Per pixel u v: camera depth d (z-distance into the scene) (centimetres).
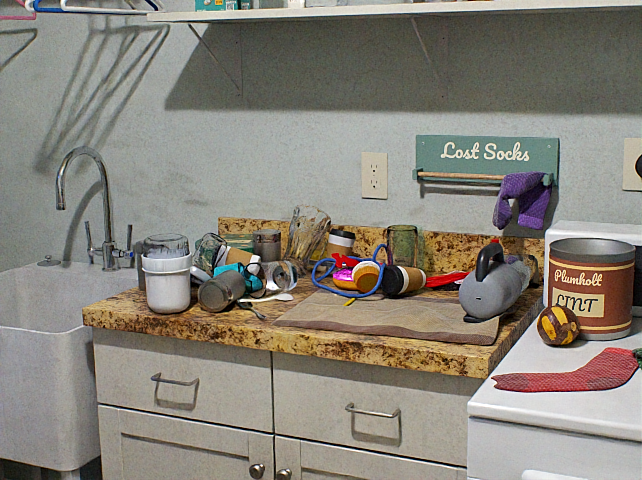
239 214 253.1
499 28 214.5
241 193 251.6
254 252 227.7
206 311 199.9
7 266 292.3
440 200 228.3
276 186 246.7
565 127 212.5
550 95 212.5
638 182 207.5
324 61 234.2
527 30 211.9
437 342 176.3
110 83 262.8
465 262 226.5
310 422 188.3
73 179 274.8
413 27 222.9
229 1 218.6
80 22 263.1
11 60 276.1
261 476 192.9
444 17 217.3
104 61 262.2
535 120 215.0
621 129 207.4
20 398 215.5
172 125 256.8
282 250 247.3
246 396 193.7
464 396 173.1
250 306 202.0
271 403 191.5
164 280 195.3
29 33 271.4
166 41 252.5
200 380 197.9
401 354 174.1
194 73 250.7
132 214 268.2
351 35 229.9
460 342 175.1
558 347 172.1
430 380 175.4
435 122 225.1
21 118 278.7
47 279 267.3
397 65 226.4
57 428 212.9
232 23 238.4
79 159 272.5
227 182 252.8
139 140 262.3
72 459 215.4
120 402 208.3
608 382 152.7
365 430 183.3
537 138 214.2
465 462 175.5
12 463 307.9
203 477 203.3
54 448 214.9
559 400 146.7
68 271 264.5
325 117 237.0
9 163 284.0
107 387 209.1
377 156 232.5
